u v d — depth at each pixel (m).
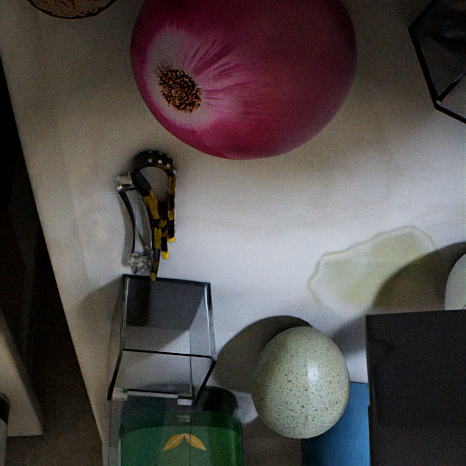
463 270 0.366
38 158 0.302
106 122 0.290
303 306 0.424
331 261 0.386
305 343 0.408
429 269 0.396
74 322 0.420
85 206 0.336
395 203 0.347
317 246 0.375
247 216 0.352
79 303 0.404
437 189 0.338
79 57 0.257
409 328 0.054
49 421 0.615
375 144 0.310
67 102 0.277
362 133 0.304
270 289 0.408
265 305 0.421
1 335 0.466
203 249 0.373
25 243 0.634
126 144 0.303
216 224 0.356
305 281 0.403
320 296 0.416
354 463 0.477
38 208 0.334
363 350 0.471
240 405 0.530
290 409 0.422
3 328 0.469
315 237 0.369
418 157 0.318
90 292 0.398
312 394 0.415
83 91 0.273
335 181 0.332
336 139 0.307
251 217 0.353
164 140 0.302
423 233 0.367
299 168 0.323
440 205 0.348
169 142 0.304
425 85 0.278
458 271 0.370
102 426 0.542
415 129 0.302
